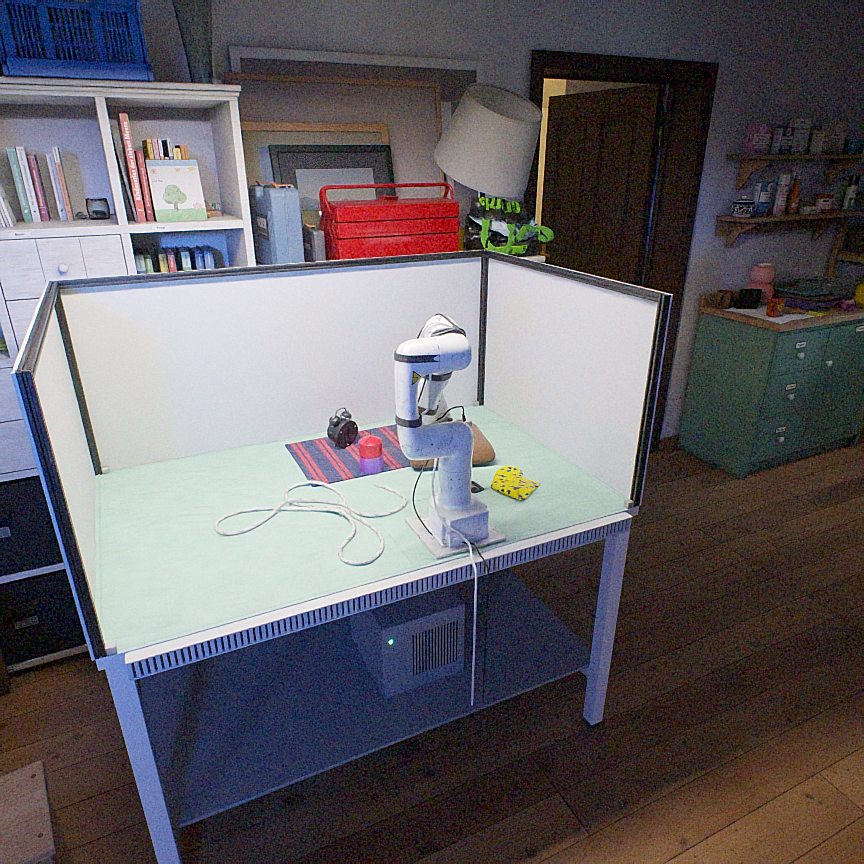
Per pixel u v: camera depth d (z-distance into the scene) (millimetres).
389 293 2089
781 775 1878
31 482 2021
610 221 3772
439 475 1522
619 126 3574
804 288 3650
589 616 2525
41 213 1981
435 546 1518
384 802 1804
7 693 2165
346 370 2124
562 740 1992
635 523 3156
